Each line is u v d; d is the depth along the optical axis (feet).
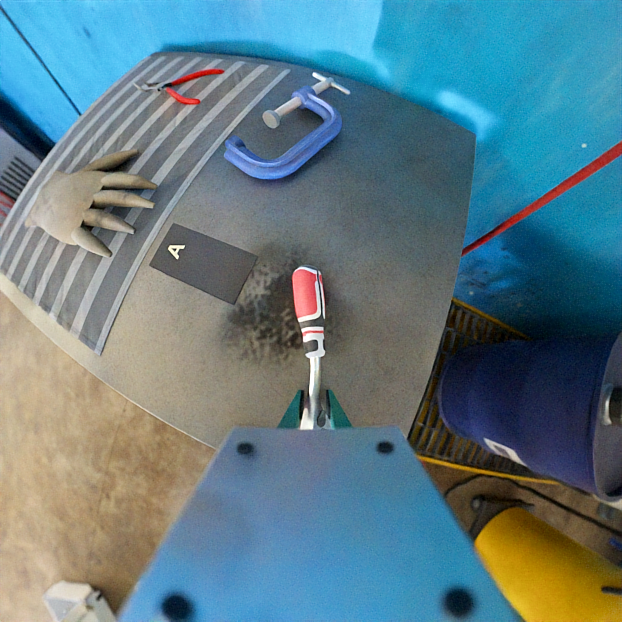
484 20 0.505
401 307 0.717
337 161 0.802
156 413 0.593
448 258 0.765
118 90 0.824
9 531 1.879
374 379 0.669
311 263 0.718
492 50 0.601
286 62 1.016
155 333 0.637
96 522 2.362
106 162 0.668
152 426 2.865
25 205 0.661
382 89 1.020
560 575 1.176
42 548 1.971
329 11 0.689
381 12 0.635
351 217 0.760
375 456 0.228
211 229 0.712
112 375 0.597
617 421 0.816
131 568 2.245
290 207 0.748
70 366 2.855
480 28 0.542
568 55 0.445
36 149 2.991
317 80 0.901
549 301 2.038
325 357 0.670
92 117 0.778
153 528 2.507
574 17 0.324
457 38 0.624
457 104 0.923
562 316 2.131
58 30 0.740
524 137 0.886
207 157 0.762
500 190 1.280
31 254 0.628
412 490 0.172
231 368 0.641
